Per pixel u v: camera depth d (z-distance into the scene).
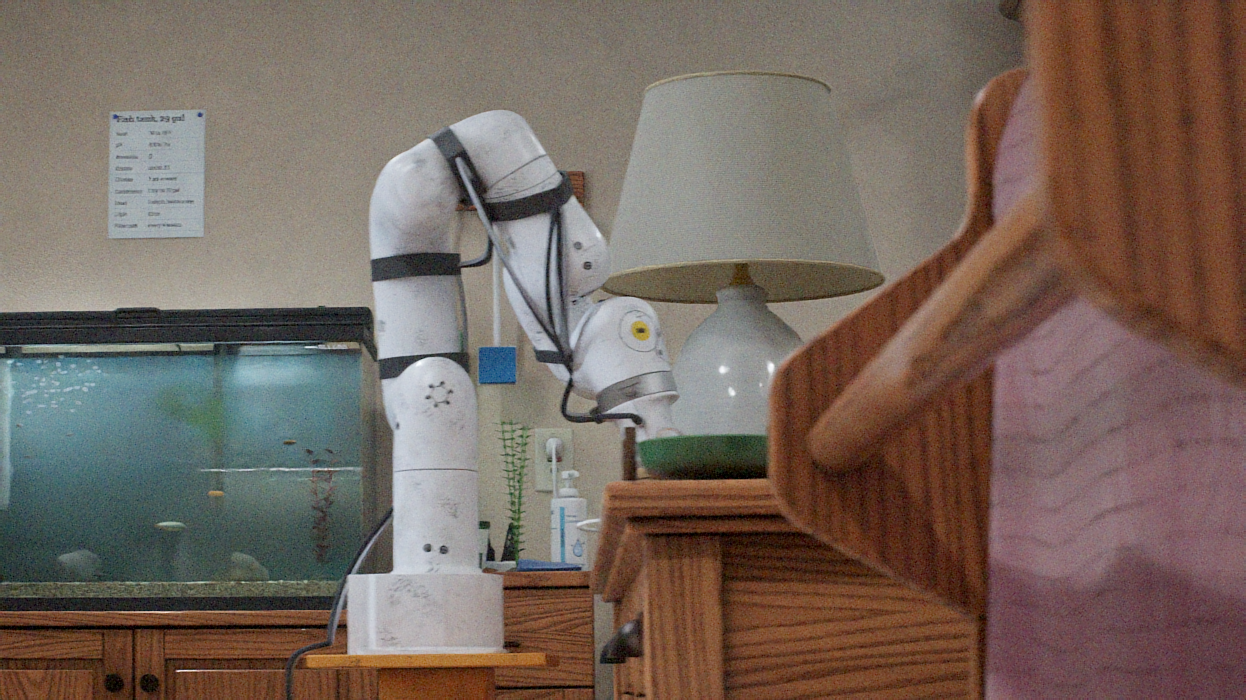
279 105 4.999
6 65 4.999
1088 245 0.507
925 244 4.990
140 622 4.445
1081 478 0.978
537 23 5.026
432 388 2.541
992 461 1.225
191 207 4.970
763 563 1.733
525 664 2.441
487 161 2.582
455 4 5.027
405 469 2.544
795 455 1.224
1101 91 0.510
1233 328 0.505
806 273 3.202
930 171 5.006
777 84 2.998
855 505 1.222
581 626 4.468
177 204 4.970
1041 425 1.062
